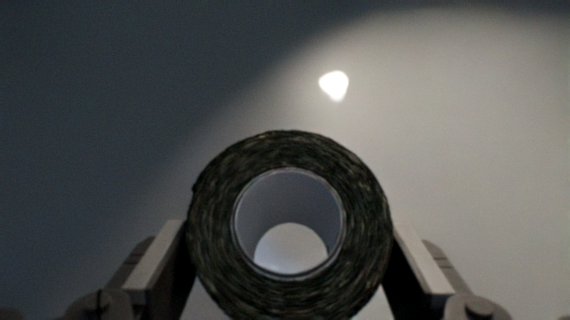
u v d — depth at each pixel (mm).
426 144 442
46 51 509
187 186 416
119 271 96
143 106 467
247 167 112
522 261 378
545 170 426
